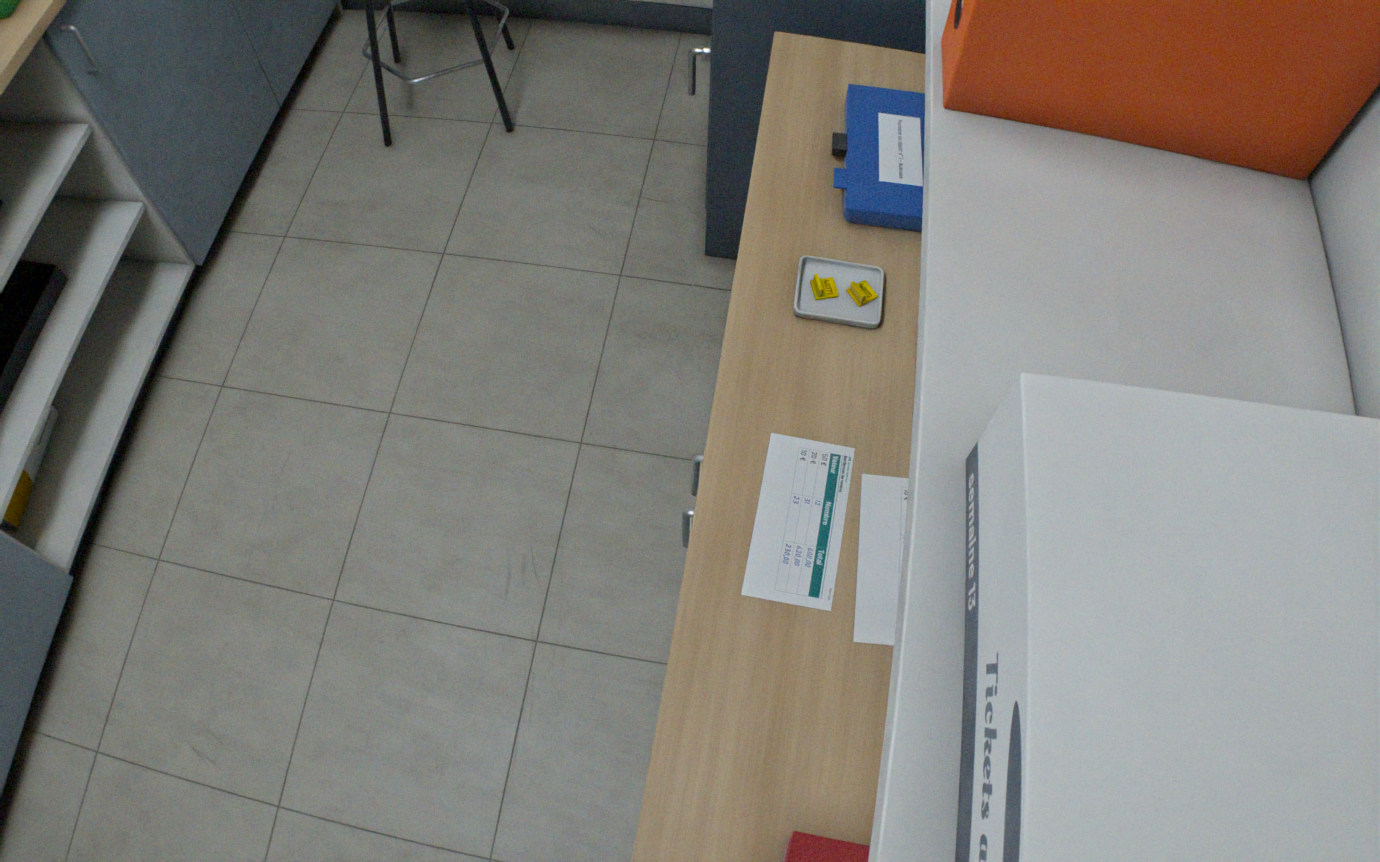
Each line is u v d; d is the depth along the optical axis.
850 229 1.268
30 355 1.837
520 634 1.944
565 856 1.752
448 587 1.987
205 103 2.124
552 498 2.073
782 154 1.326
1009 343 0.554
